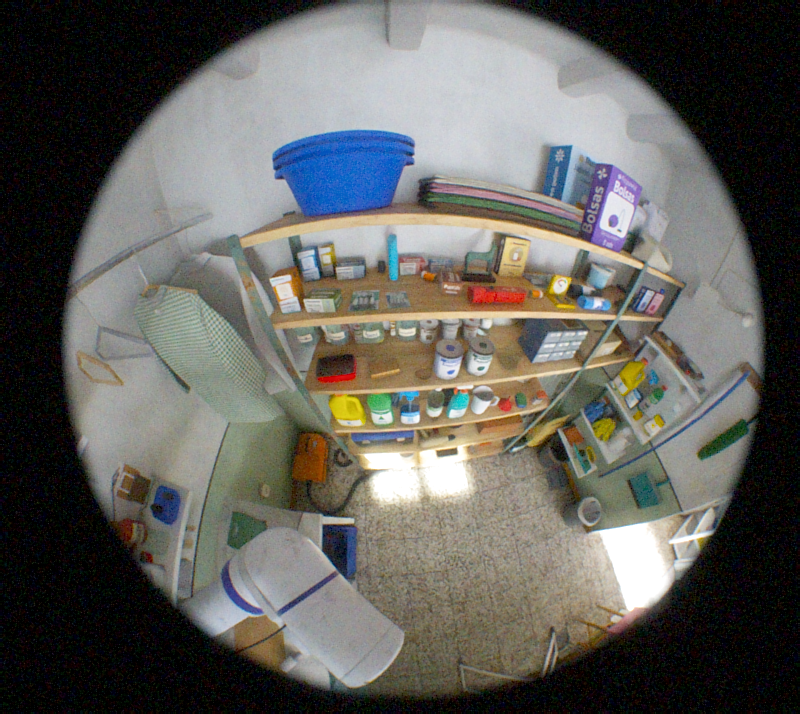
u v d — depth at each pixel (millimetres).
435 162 523
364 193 373
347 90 314
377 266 763
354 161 302
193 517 408
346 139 265
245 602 93
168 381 486
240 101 234
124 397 267
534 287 696
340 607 124
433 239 727
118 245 204
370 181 354
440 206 397
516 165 521
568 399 1612
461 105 376
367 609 138
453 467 1663
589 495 1144
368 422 1020
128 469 208
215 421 743
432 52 234
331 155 271
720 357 321
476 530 1234
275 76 214
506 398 1122
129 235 239
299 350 1043
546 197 372
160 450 376
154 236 245
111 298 218
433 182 380
